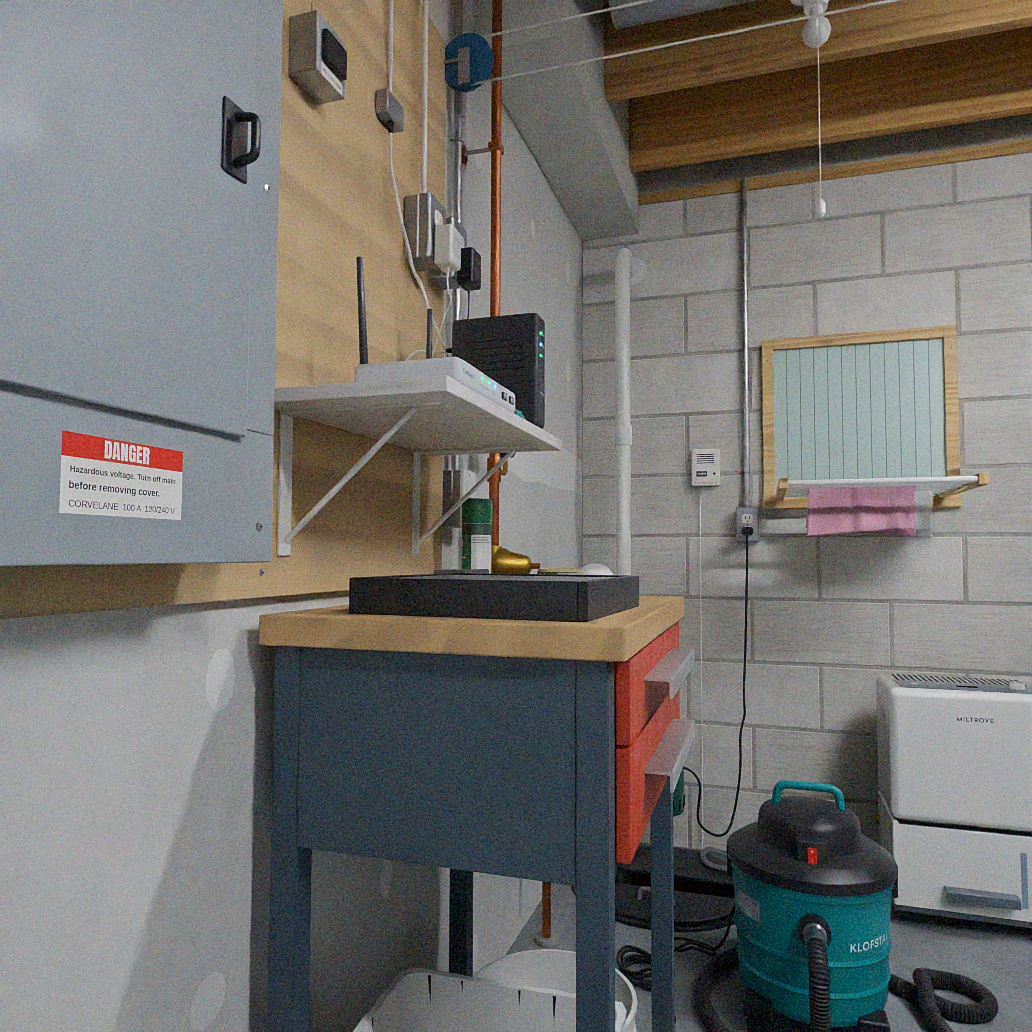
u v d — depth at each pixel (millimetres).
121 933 731
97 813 707
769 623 2416
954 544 2268
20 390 519
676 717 1234
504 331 1216
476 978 1055
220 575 845
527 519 2011
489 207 1757
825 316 2413
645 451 2566
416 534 1314
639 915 1954
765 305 2470
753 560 2441
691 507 2509
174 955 796
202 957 836
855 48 1863
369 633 854
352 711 871
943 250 2319
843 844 1500
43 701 655
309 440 1014
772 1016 1480
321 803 878
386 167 1234
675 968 1744
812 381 2408
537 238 2135
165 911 785
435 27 1430
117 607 710
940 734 1928
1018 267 2254
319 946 1054
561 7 1616
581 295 2653
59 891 668
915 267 2340
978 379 2272
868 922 1448
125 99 597
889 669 2307
